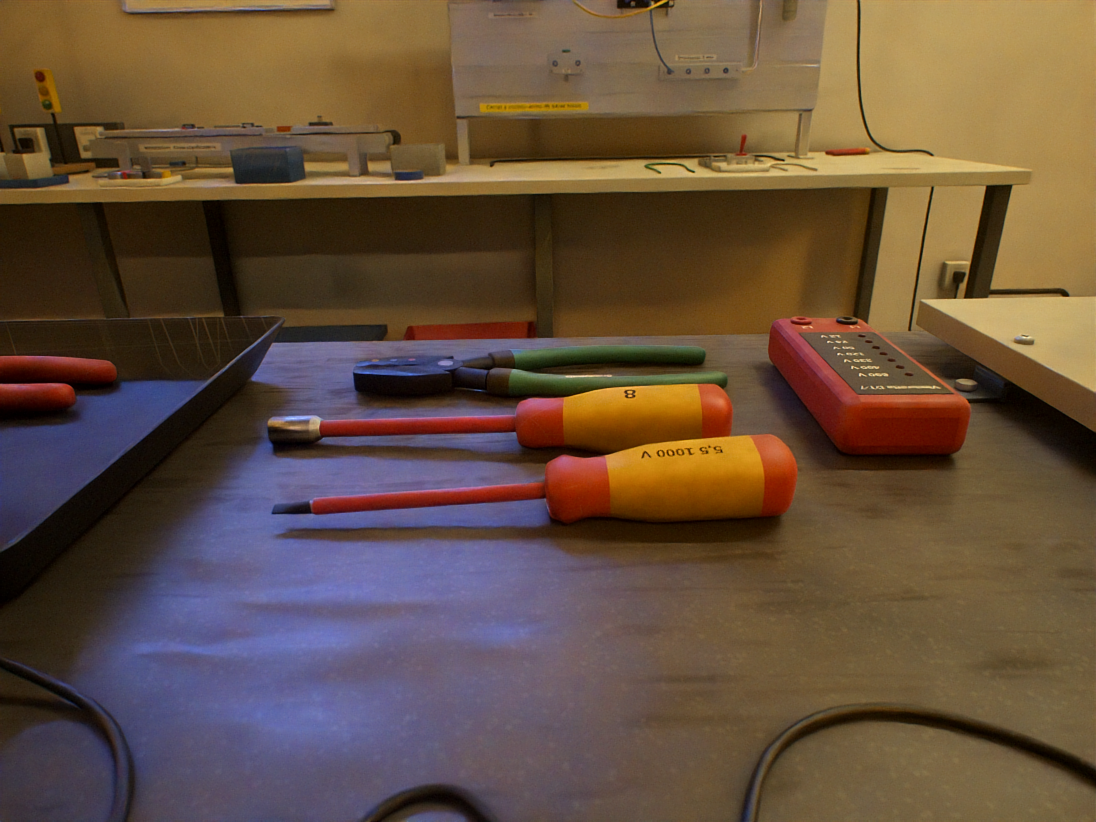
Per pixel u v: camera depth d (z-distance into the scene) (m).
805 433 0.379
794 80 2.027
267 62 2.262
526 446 0.364
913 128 2.338
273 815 0.180
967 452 0.356
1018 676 0.218
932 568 0.269
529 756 0.195
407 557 0.282
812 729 0.201
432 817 0.179
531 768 0.191
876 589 0.258
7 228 2.455
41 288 2.533
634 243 2.476
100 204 1.757
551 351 0.472
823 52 2.253
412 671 0.225
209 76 2.277
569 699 0.213
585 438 0.353
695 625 0.242
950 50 2.251
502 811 0.180
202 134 1.799
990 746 0.195
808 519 0.302
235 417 0.413
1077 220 2.449
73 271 2.511
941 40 2.241
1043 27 2.227
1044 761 0.190
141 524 0.308
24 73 2.273
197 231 2.459
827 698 0.212
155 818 0.180
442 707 0.211
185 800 0.184
